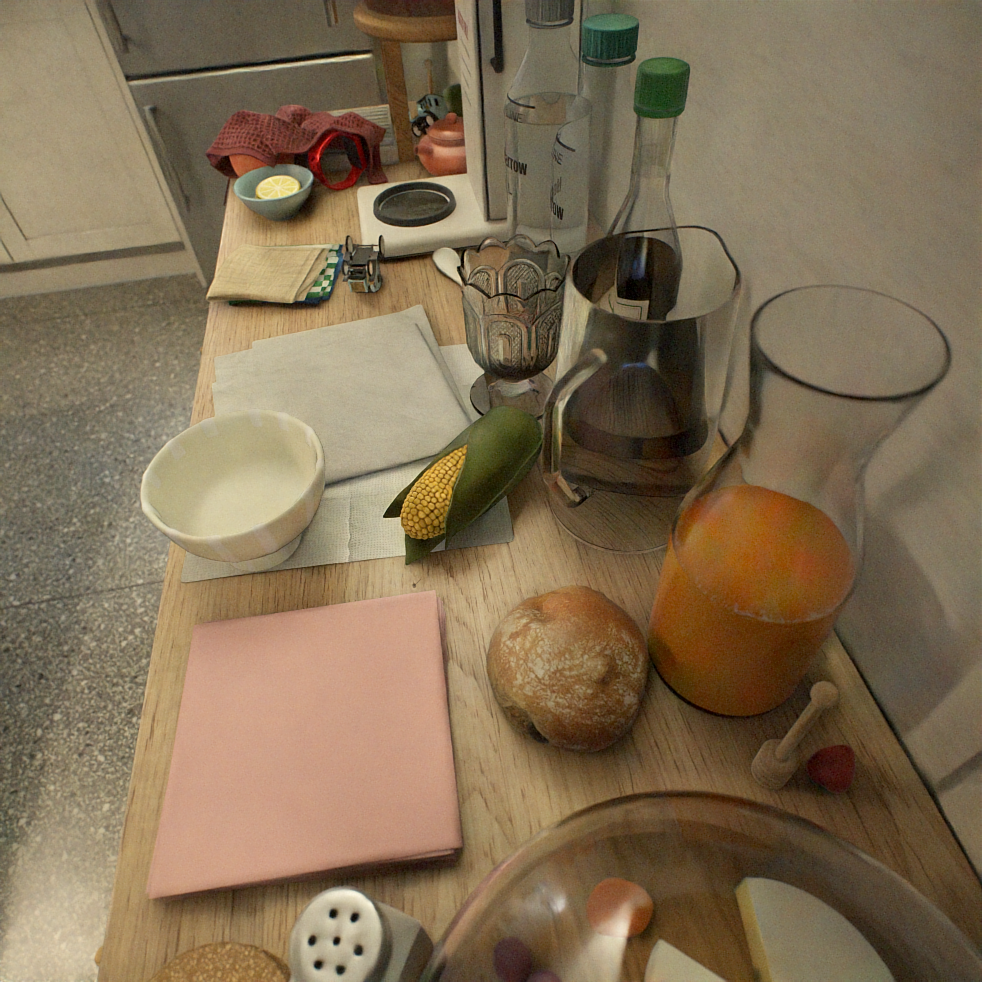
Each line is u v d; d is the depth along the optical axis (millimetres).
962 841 378
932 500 358
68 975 1101
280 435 527
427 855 370
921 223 335
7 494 1813
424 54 2588
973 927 351
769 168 458
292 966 273
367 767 402
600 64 489
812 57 396
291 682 440
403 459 579
